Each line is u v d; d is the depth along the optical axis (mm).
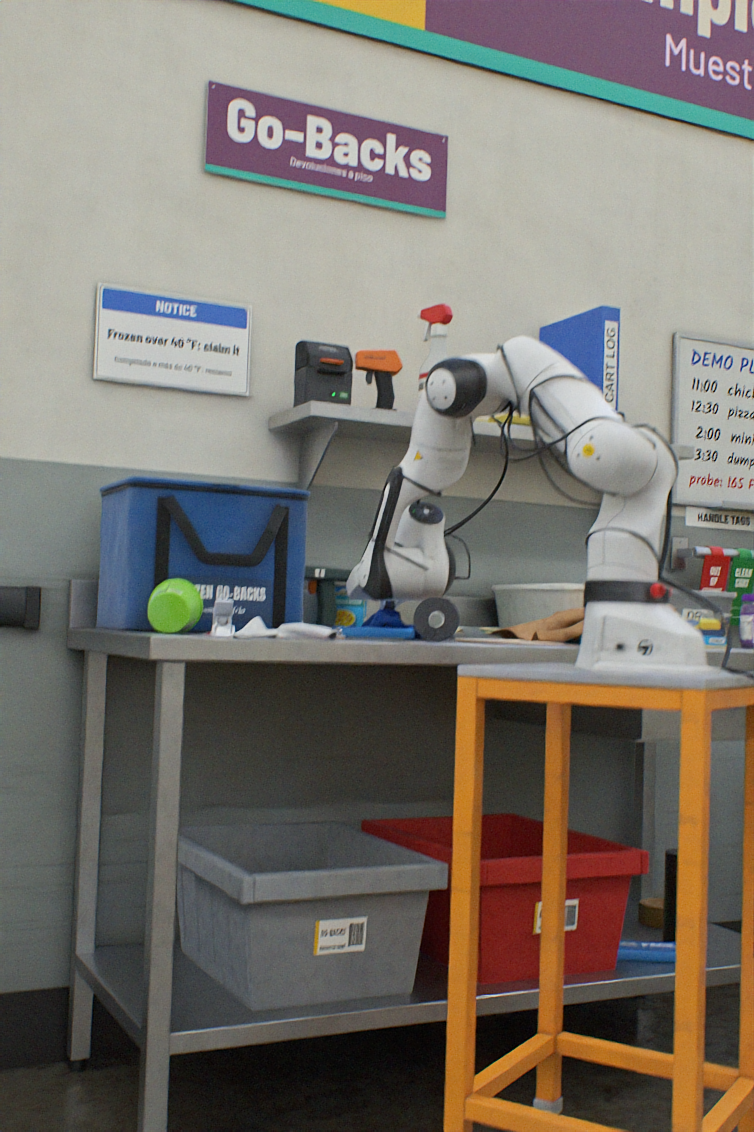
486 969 2331
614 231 3170
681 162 3273
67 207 2551
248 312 2708
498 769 2975
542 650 2296
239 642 2034
